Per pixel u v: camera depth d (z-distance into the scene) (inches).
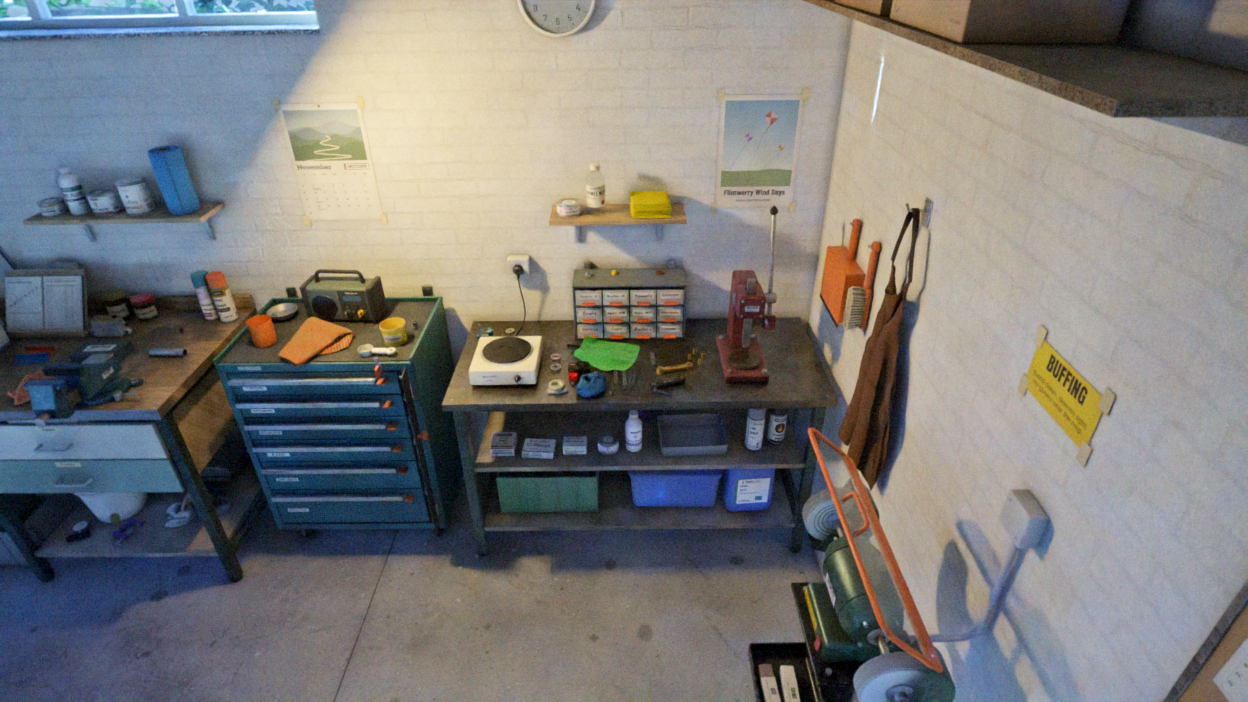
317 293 99.25
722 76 92.12
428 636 97.13
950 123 62.34
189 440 96.33
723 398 92.36
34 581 105.73
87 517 109.10
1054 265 47.39
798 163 98.36
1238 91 28.08
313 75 91.68
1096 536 43.33
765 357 101.11
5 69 90.87
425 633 97.56
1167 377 37.45
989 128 55.65
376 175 98.88
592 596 102.81
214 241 104.02
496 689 90.19
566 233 103.74
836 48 90.35
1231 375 33.39
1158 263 38.00
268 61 90.71
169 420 89.73
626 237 104.14
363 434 98.60
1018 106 51.46
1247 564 32.55
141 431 89.31
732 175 99.13
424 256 105.56
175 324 105.19
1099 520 43.04
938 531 65.73
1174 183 36.78
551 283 108.10
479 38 89.46
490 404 91.83
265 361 92.58
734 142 96.65
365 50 90.11
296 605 101.78
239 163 97.81
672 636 96.80
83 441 90.15
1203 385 35.06
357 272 98.99
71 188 94.78
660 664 93.09
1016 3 38.72
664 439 105.37
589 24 88.68
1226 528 33.73
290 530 114.72
